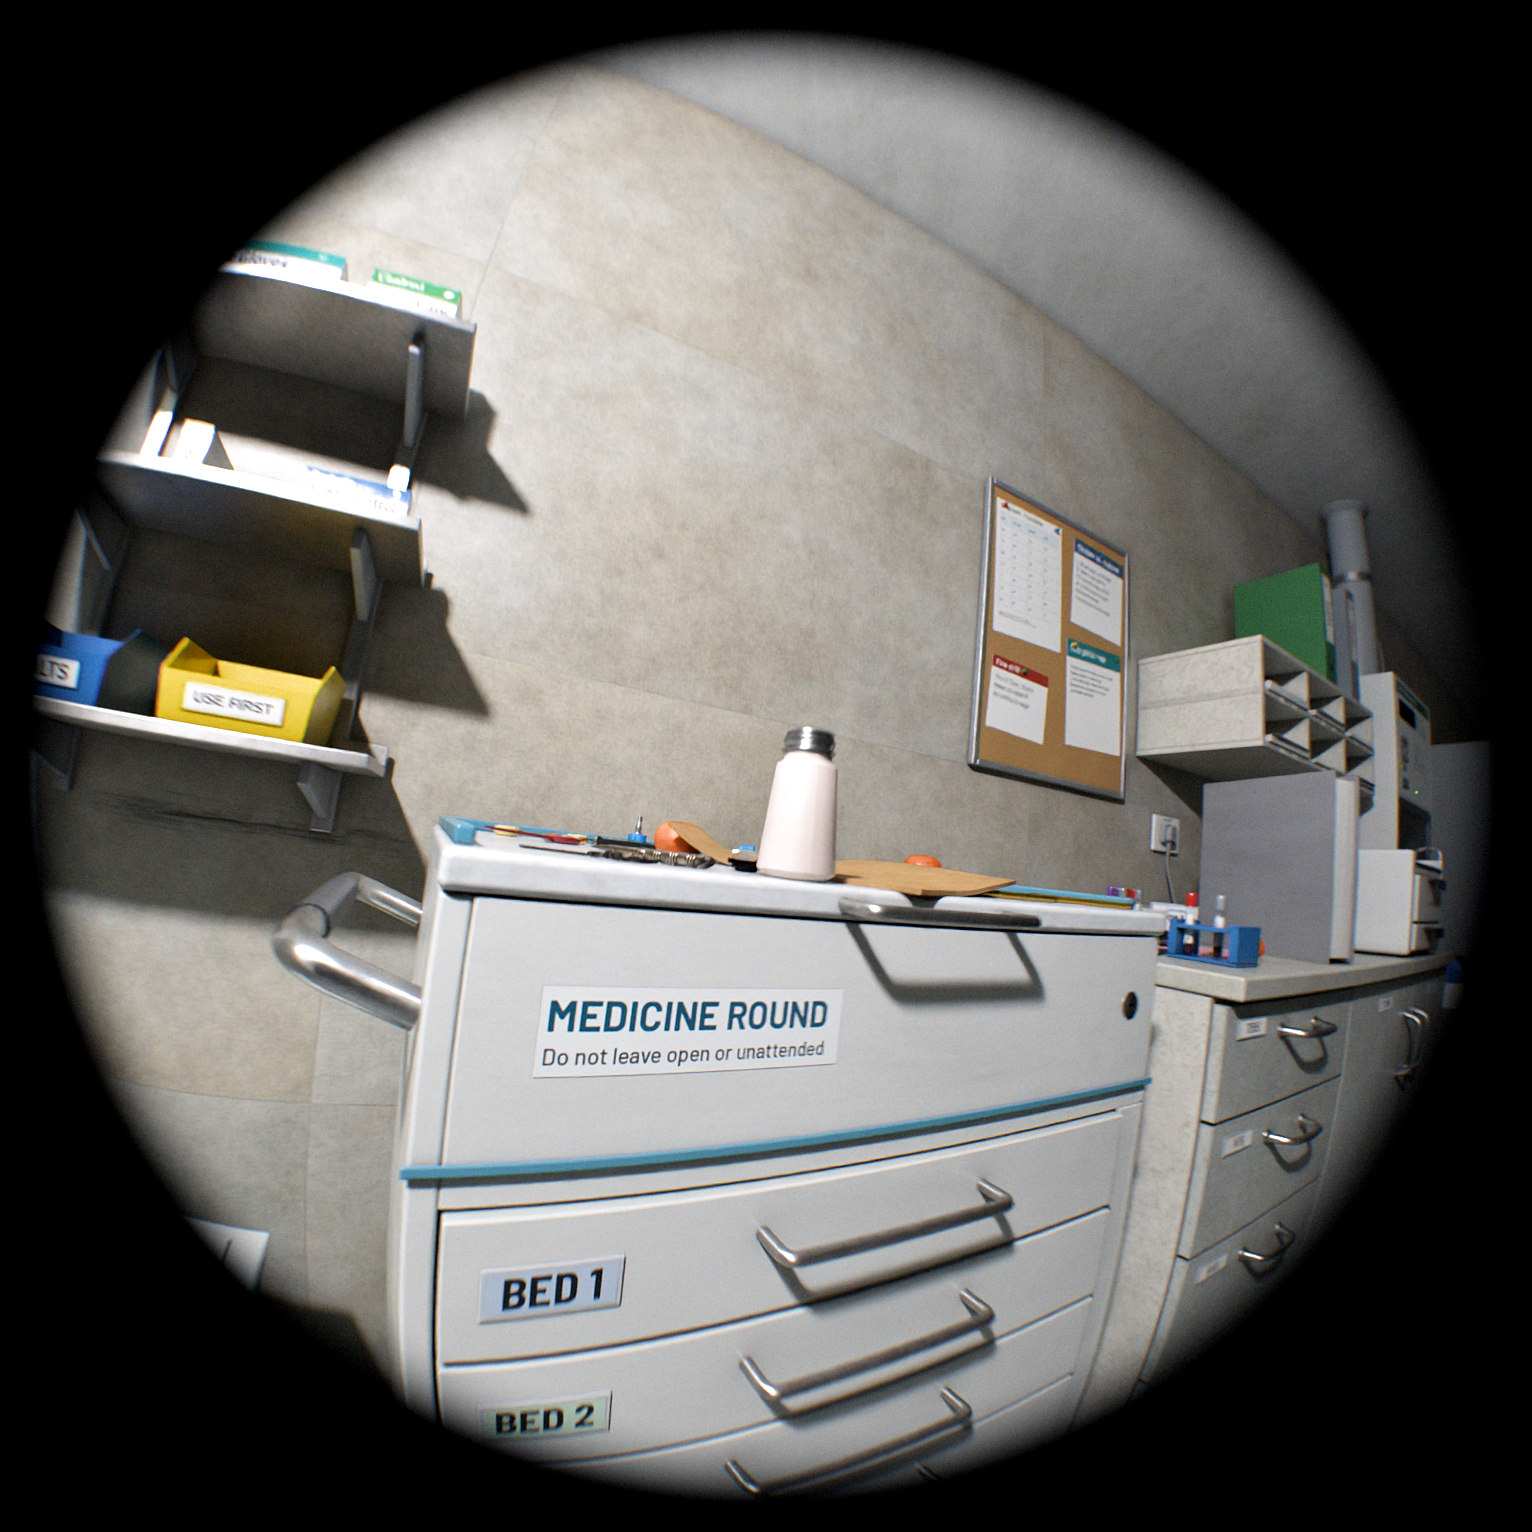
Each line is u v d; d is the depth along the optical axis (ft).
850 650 3.712
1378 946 3.787
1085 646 4.659
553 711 2.916
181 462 1.729
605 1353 1.089
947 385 4.253
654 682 3.148
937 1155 1.513
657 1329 1.140
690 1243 1.187
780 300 3.655
